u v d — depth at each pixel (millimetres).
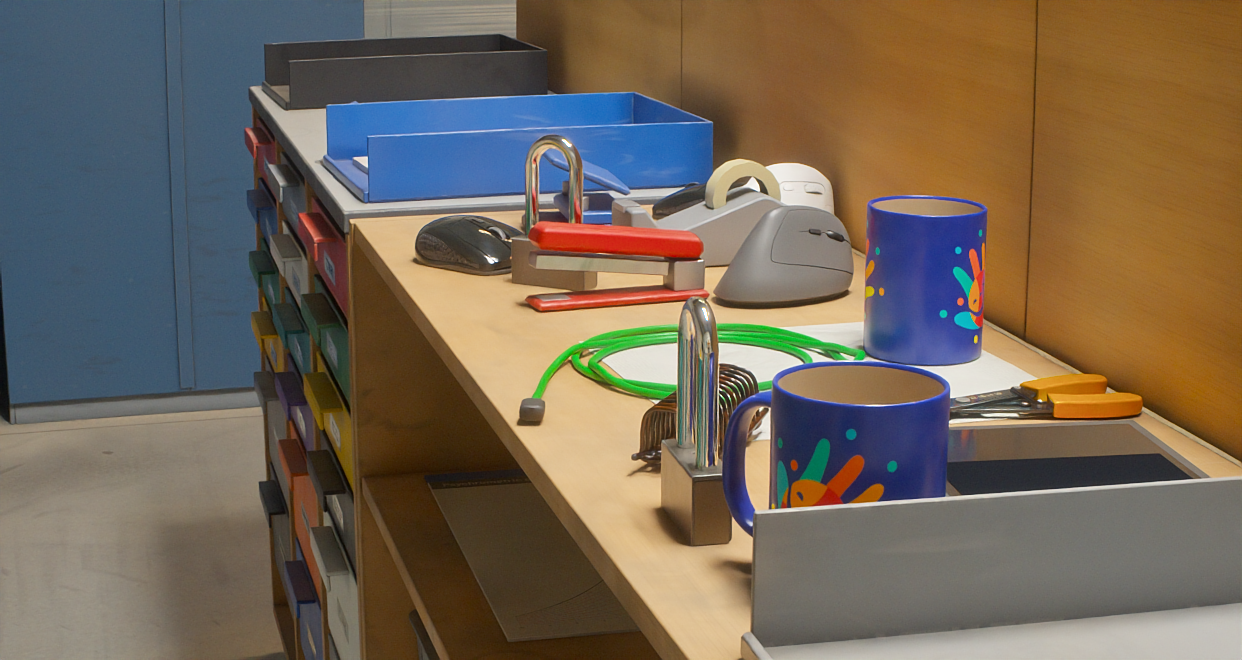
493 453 1975
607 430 1226
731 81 2061
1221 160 1164
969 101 1507
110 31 4198
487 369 1364
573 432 1223
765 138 1973
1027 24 1399
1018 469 1103
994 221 1484
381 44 2920
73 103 4223
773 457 940
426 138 1968
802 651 887
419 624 1946
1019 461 1117
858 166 1741
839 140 1780
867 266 1382
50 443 4271
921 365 1370
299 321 2475
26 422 4415
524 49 2829
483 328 1476
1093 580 915
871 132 1705
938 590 900
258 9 4258
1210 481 913
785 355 1394
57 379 4385
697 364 1015
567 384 1327
